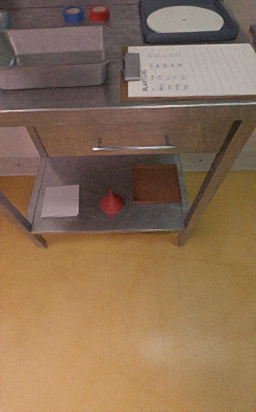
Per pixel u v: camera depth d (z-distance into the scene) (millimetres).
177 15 621
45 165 1197
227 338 973
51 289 1102
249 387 883
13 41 513
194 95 425
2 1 685
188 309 1038
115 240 1232
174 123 488
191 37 541
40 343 981
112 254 1189
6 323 1026
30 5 695
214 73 462
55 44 521
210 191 716
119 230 982
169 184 1104
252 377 899
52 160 1215
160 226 985
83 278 1126
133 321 1017
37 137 1104
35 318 1034
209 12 626
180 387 888
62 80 441
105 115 433
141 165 1150
